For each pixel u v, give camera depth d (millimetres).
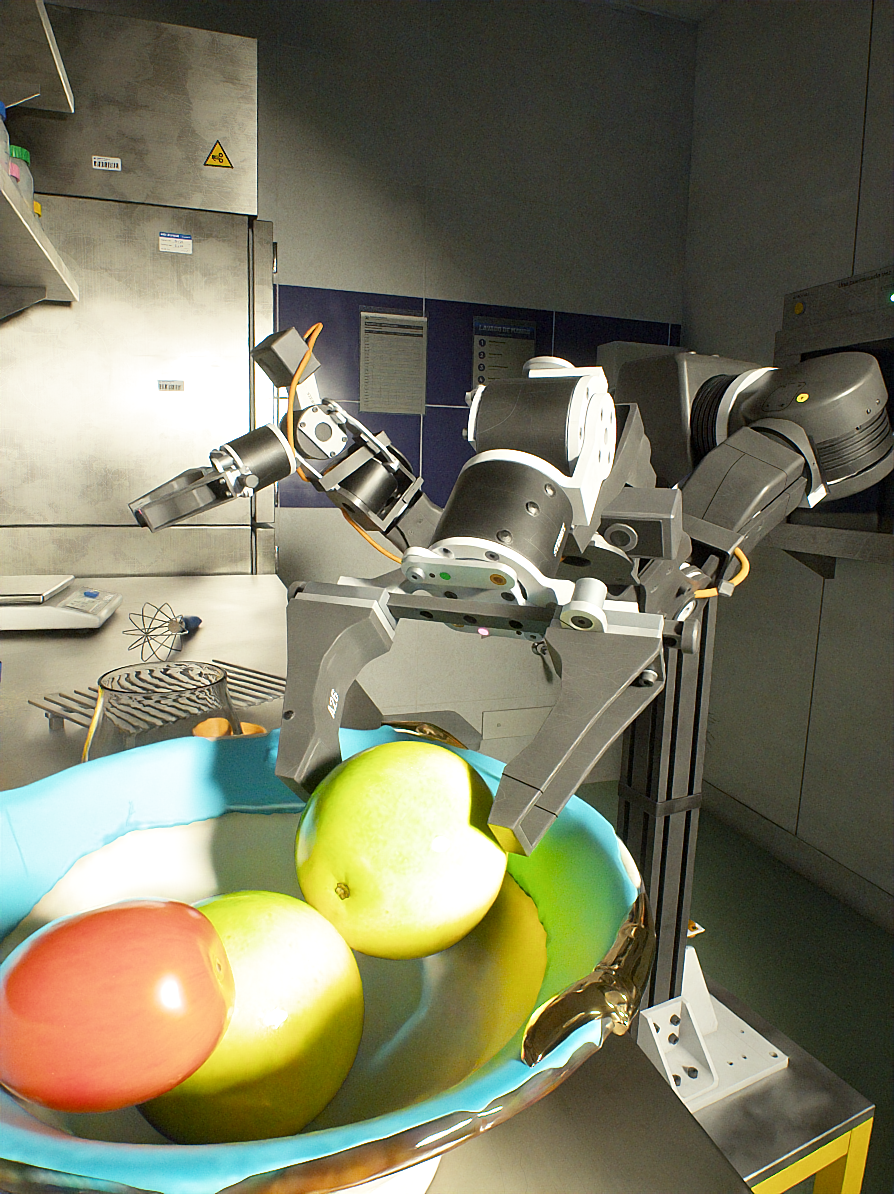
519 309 2447
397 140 2244
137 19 1375
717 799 2504
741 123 2307
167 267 1461
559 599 298
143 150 1414
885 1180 1188
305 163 2174
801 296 1826
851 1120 761
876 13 1824
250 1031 205
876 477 585
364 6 2153
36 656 874
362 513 801
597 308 2532
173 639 931
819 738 2095
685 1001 827
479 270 2386
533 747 253
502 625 307
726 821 2463
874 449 578
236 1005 207
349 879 240
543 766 248
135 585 1407
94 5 1943
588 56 2385
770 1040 873
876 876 1918
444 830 243
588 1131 257
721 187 2409
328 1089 218
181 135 1431
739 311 2354
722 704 2489
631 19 2409
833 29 1953
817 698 2099
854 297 1676
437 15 2220
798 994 1645
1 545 1446
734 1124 755
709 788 2543
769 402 592
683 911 816
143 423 1493
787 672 2206
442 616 316
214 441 1540
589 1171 241
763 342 2259
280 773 276
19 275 1181
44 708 637
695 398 684
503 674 2639
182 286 1475
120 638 977
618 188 2488
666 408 698
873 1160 1226
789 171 2129
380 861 237
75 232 1401
